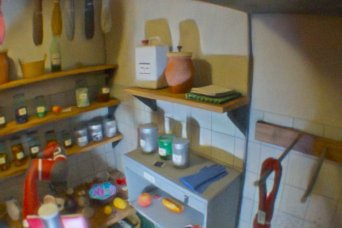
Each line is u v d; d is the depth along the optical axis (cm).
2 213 121.7
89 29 140.3
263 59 93.3
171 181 108.5
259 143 102.9
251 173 109.0
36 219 70.1
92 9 138.1
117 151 210.4
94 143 177.2
